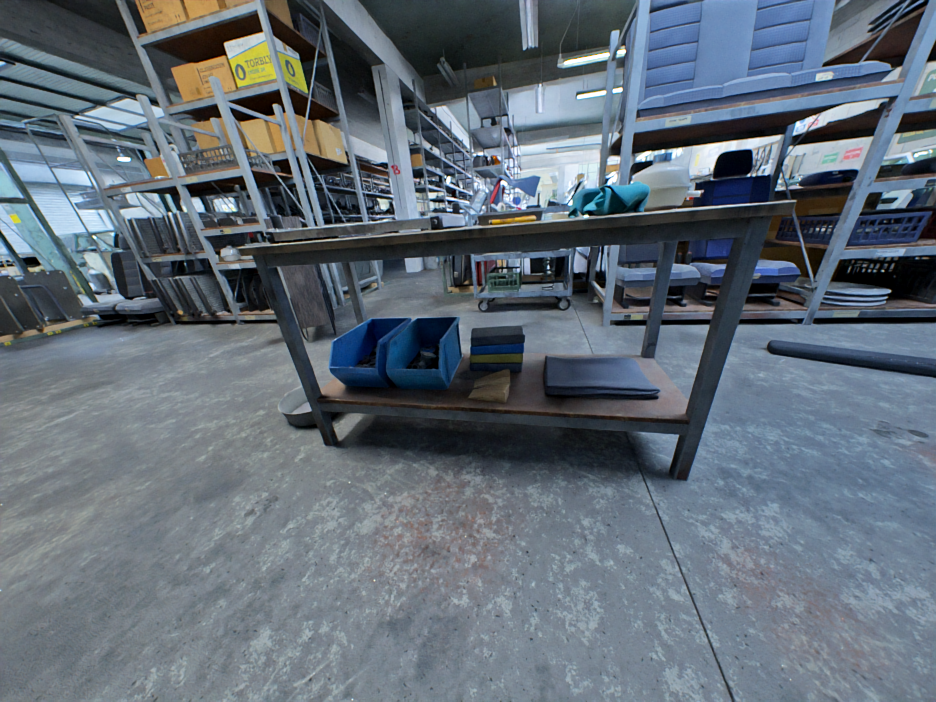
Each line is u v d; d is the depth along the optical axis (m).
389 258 0.807
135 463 1.202
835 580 0.649
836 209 2.524
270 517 0.914
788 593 0.635
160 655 0.623
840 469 0.909
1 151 3.113
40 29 3.530
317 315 2.307
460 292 3.734
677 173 0.803
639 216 0.625
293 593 0.712
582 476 0.963
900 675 0.515
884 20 1.573
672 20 1.863
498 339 1.131
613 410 0.896
